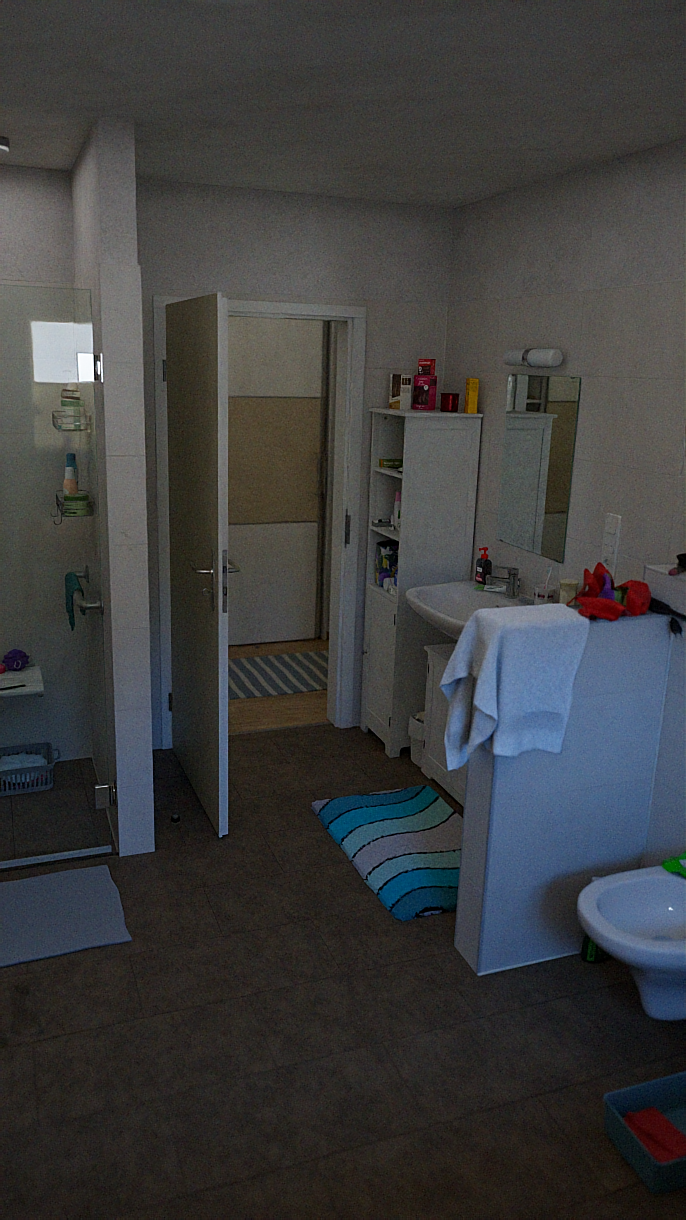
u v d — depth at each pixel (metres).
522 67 2.201
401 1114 2.264
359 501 4.362
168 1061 2.412
